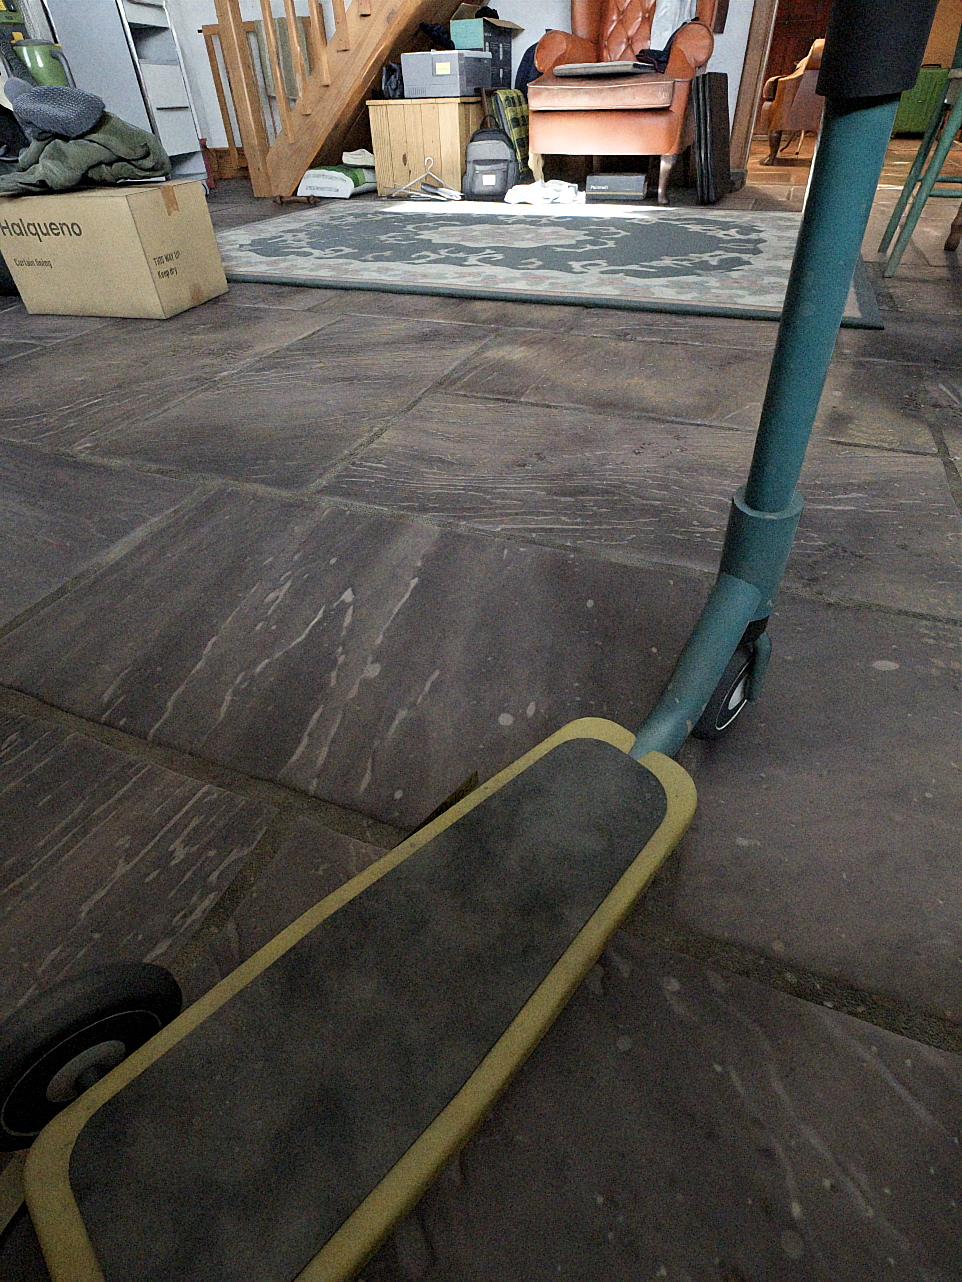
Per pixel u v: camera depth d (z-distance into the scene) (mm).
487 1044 294
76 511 863
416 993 312
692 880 443
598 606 676
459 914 341
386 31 2897
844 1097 345
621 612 668
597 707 567
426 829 383
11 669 624
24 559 775
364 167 3425
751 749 527
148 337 1491
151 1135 270
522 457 955
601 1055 363
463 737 546
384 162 3309
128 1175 260
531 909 343
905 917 418
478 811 390
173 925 427
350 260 2055
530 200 2931
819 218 263
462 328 1472
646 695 577
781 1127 335
